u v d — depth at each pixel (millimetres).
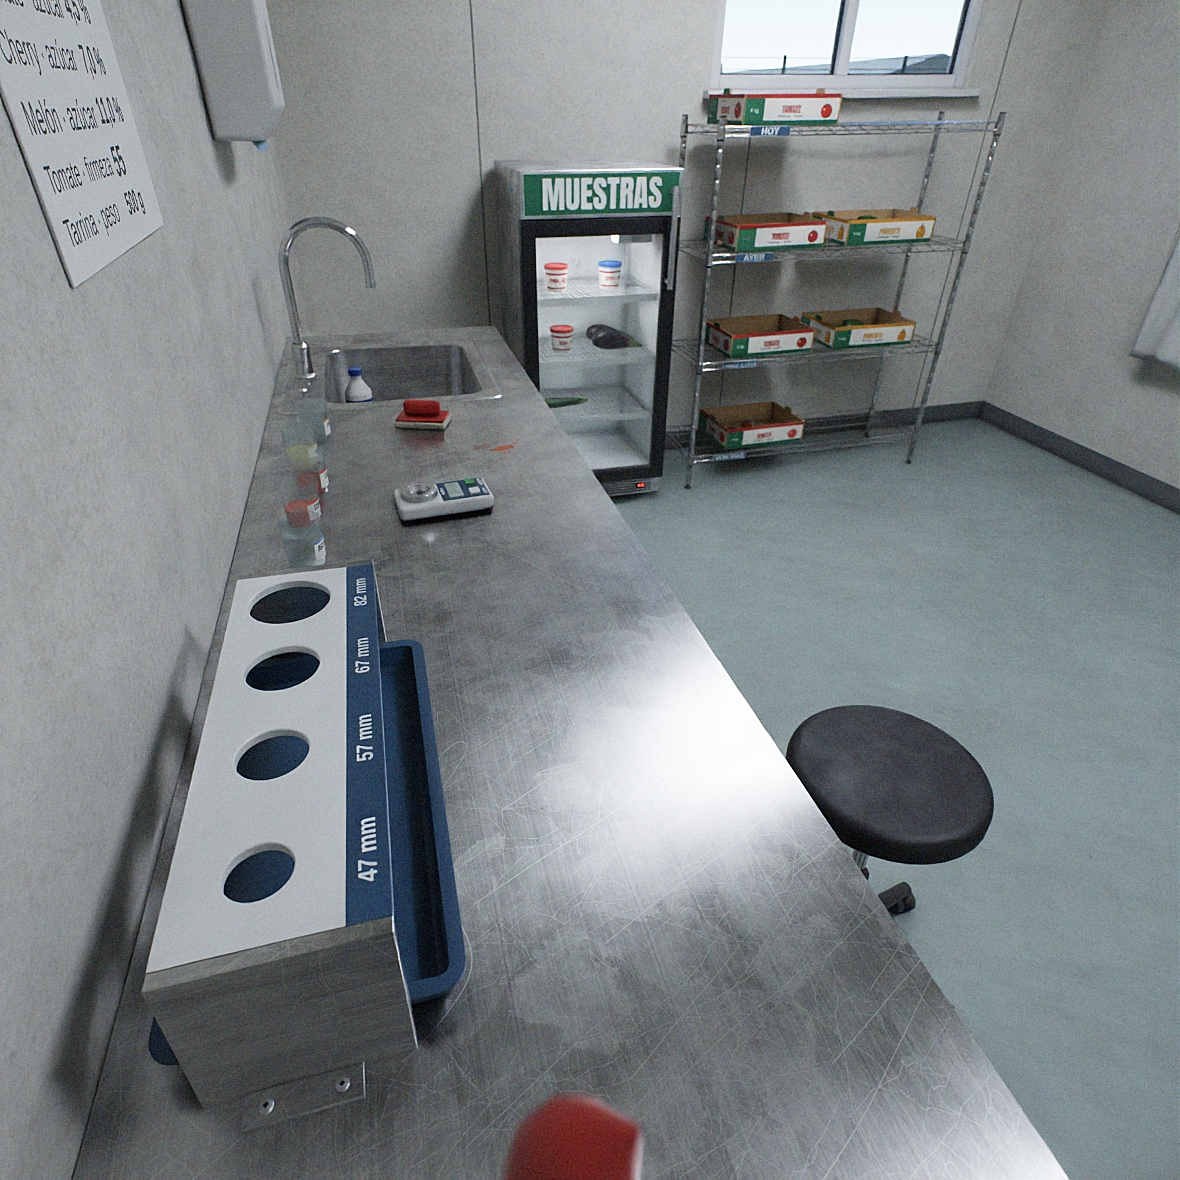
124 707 673
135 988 598
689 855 702
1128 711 2227
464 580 1104
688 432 3668
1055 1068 1410
